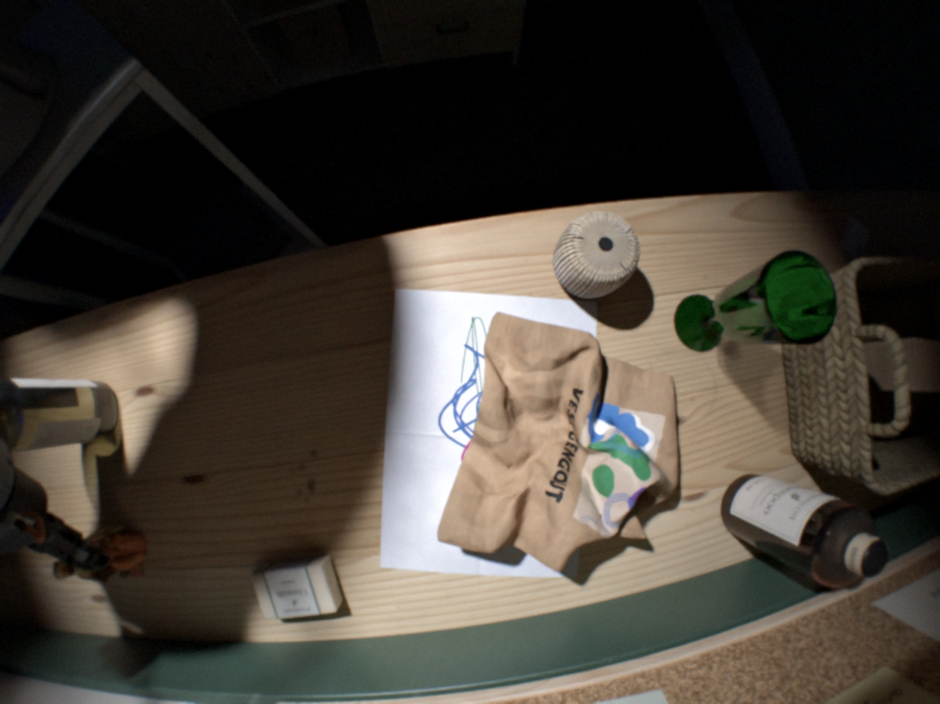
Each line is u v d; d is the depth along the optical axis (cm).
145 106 110.3
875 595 25.9
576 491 33.8
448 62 135.2
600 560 39.0
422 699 28.1
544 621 36.9
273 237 103.1
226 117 135.5
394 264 40.1
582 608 37.9
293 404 39.5
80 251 133.6
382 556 38.9
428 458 39.3
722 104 135.7
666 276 40.0
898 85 73.0
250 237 100.9
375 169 134.3
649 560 38.9
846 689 18.6
